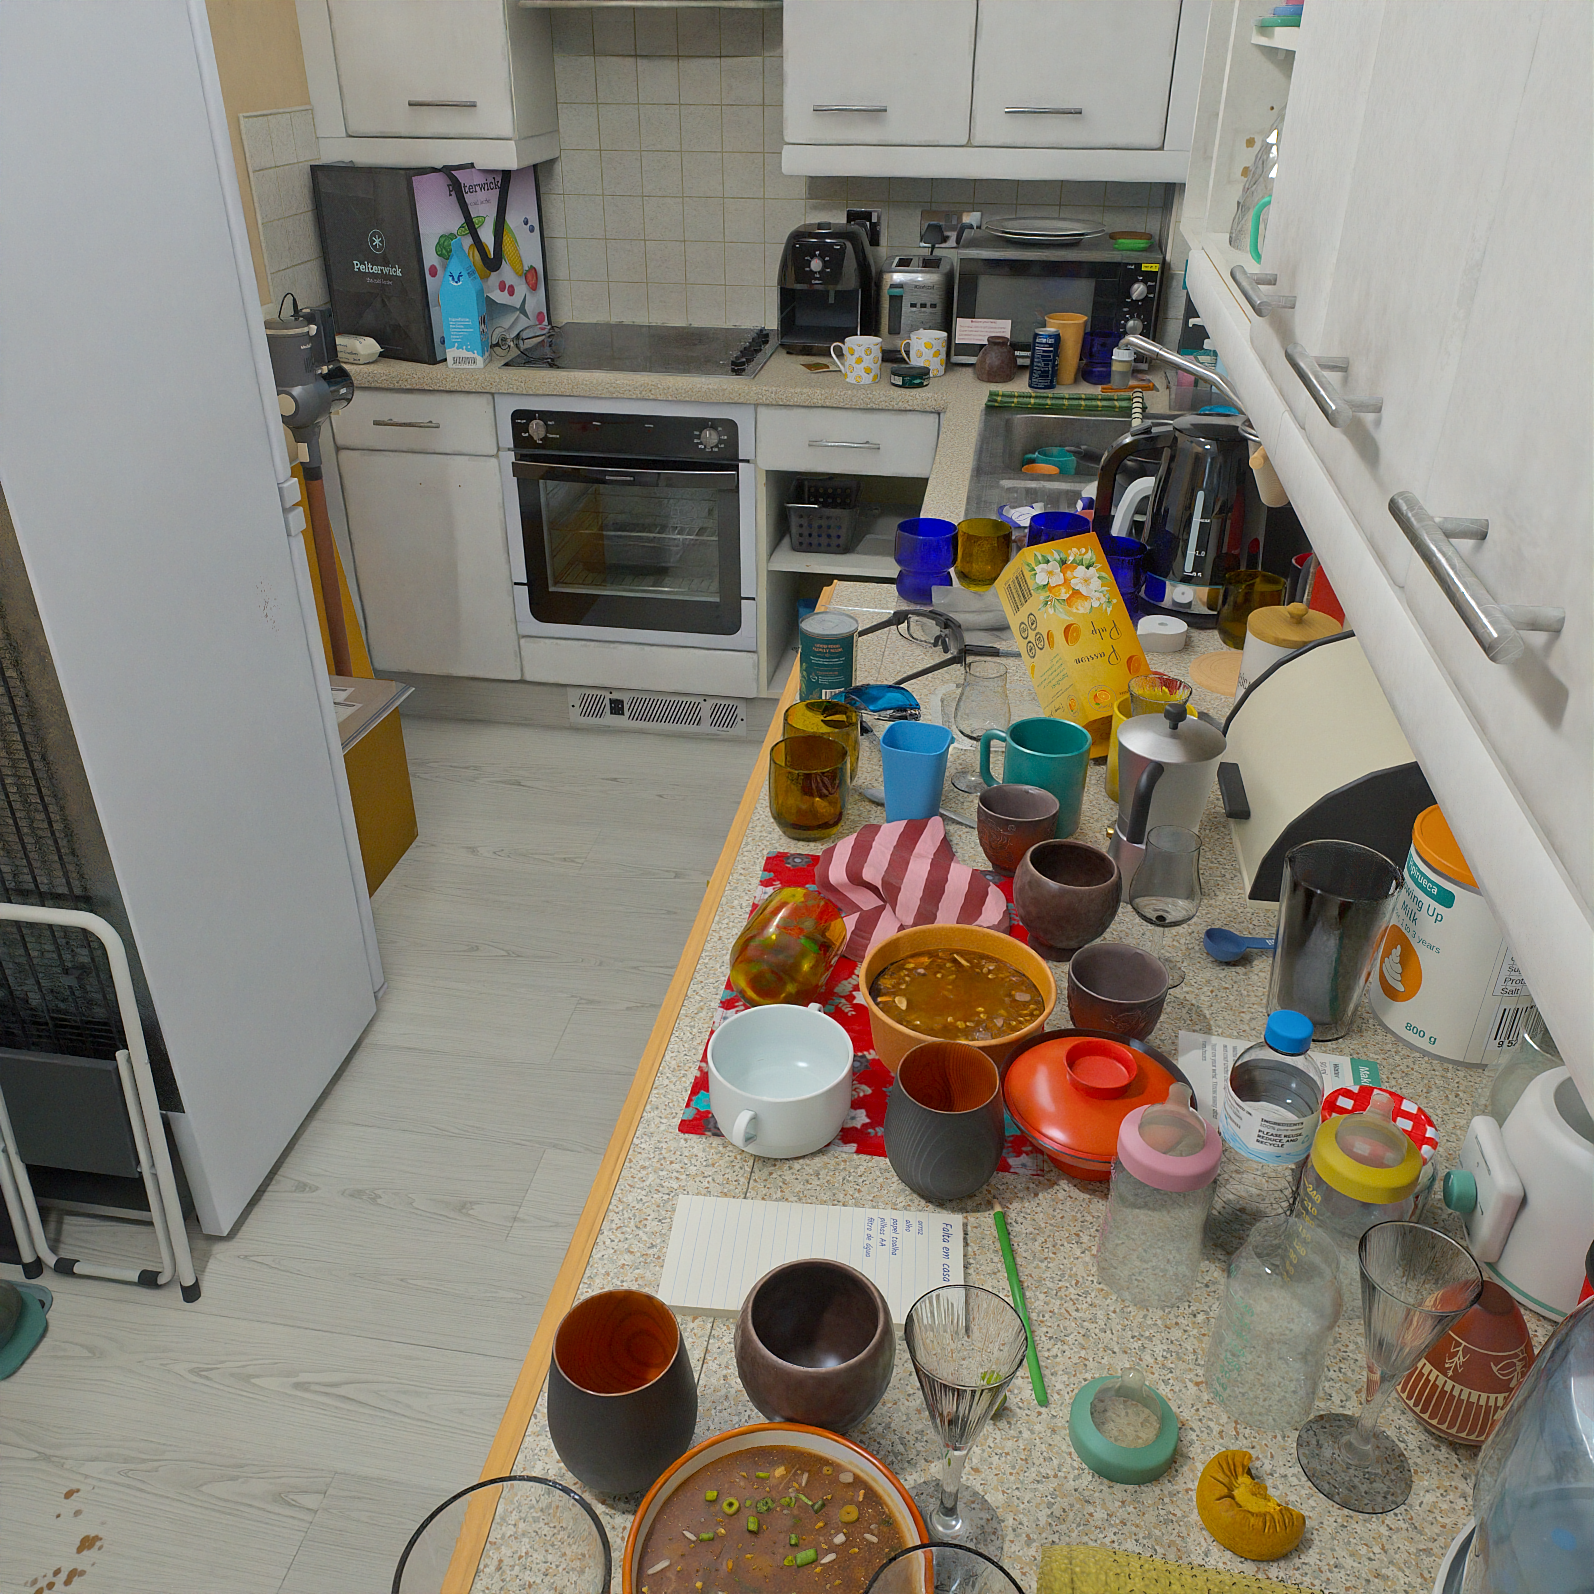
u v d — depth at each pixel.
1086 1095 0.918
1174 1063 0.966
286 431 3.077
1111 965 1.071
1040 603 1.434
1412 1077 1.035
